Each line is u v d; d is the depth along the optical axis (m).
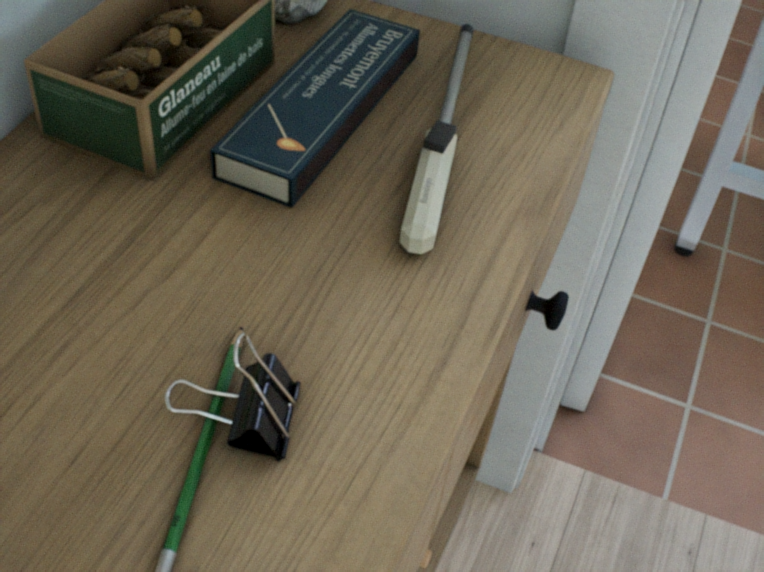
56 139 0.671
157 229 0.619
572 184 0.747
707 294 1.644
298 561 0.466
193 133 0.677
